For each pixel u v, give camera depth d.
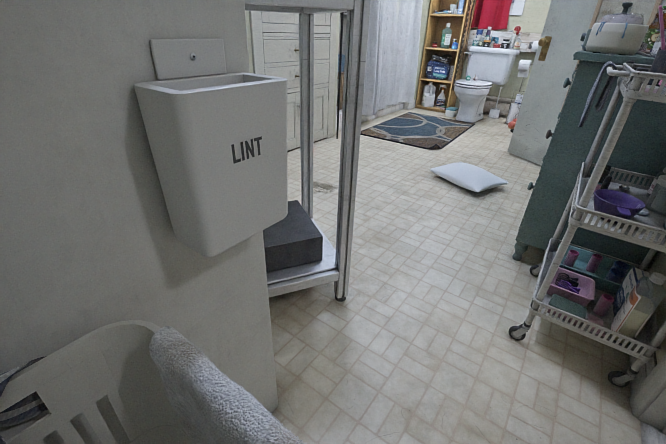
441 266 1.380
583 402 0.877
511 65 3.535
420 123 3.468
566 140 1.146
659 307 0.968
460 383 0.919
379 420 0.823
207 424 0.296
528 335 1.075
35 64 0.270
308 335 1.046
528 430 0.810
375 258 1.412
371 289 1.243
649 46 1.525
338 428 0.803
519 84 3.797
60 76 0.286
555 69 2.259
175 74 0.363
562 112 1.122
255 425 0.262
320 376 0.923
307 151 1.264
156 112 0.322
